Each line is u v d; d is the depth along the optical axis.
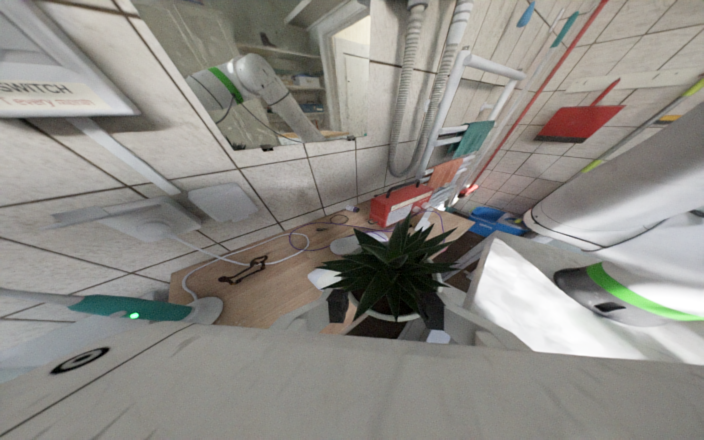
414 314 0.122
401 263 0.084
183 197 0.283
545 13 0.531
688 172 0.149
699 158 0.140
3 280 0.224
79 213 0.161
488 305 0.329
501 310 0.320
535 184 1.207
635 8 0.663
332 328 0.259
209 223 0.340
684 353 0.259
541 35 0.601
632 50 0.712
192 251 0.359
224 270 0.361
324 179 0.445
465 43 0.421
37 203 0.200
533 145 1.097
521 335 0.284
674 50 0.657
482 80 0.570
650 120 0.742
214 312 0.274
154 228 0.240
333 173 0.450
